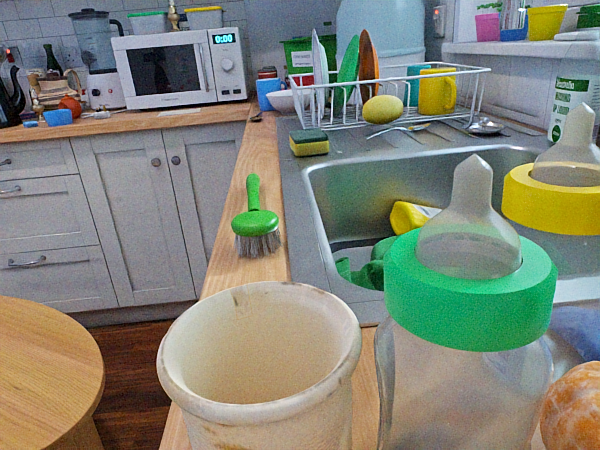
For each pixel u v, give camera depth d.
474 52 1.031
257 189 0.523
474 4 1.158
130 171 1.588
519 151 0.733
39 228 1.653
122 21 1.890
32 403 0.920
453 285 0.136
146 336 1.809
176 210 1.652
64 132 1.471
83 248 1.690
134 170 1.587
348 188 0.760
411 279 0.143
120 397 1.497
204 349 0.198
